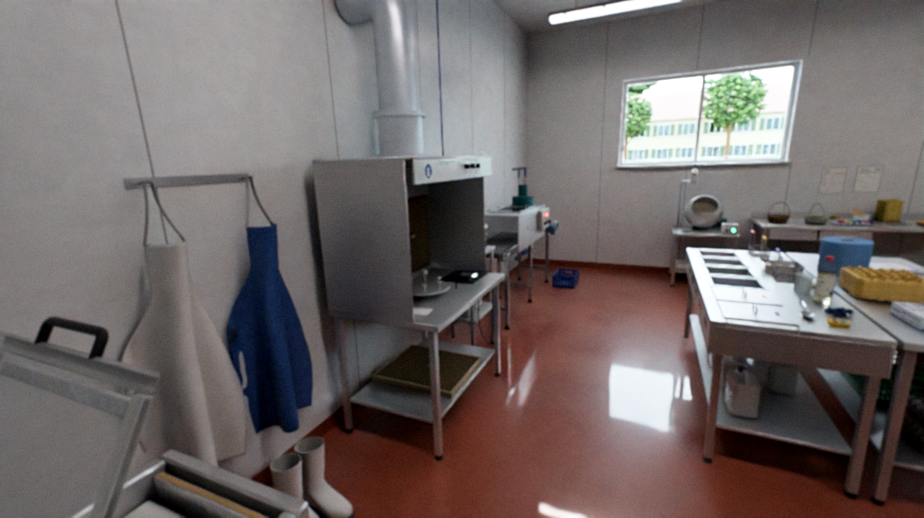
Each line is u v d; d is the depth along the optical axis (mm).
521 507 2174
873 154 5091
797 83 5279
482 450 2602
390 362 3188
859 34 4923
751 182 5636
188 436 1808
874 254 5287
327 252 2510
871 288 2452
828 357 2081
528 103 6615
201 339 1913
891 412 2050
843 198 5289
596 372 3493
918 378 2449
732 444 2600
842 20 4955
